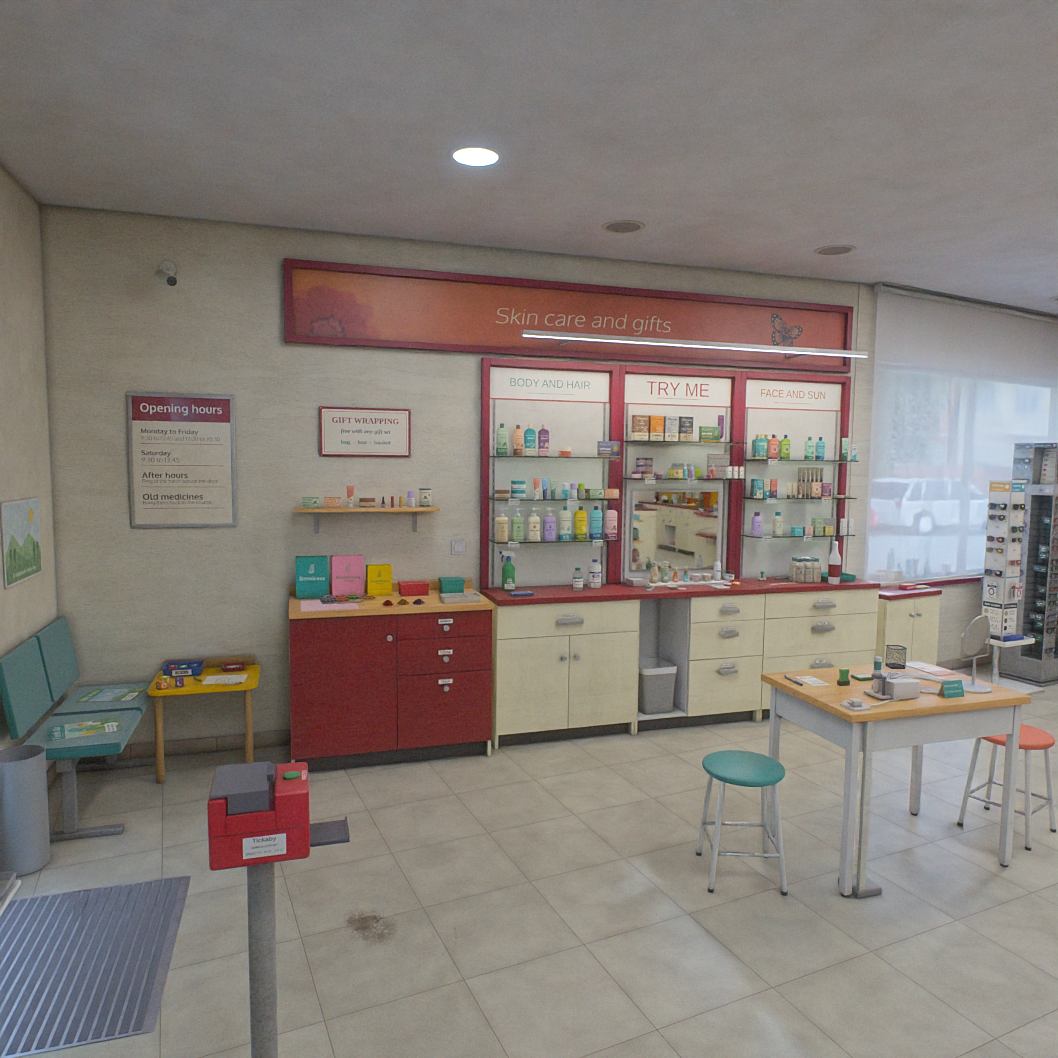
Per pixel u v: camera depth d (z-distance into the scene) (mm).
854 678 3423
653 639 5260
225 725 4486
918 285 5575
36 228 3932
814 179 3526
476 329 4705
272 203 3942
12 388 3556
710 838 3176
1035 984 2538
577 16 2257
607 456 4823
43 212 3999
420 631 4244
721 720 5055
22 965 2568
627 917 2886
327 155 3311
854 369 5568
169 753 4397
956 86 2648
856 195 3729
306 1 2198
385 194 3790
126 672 4304
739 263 5019
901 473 5819
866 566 5707
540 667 4575
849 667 3623
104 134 3121
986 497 6384
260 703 4534
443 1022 2336
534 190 3710
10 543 3476
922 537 6007
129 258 4134
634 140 3122
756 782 3003
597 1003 2426
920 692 3236
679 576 5262
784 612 5053
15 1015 2338
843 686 3311
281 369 4410
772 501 5169
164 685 3992
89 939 2710
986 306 6102
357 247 4477
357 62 2533
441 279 4595
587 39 2380
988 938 2782
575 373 4914
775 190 3673
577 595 4626
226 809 1305
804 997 2464
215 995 2442
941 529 6119
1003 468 6470
